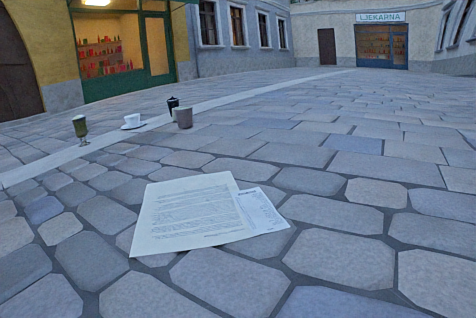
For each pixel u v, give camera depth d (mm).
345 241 347
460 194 398
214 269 326
